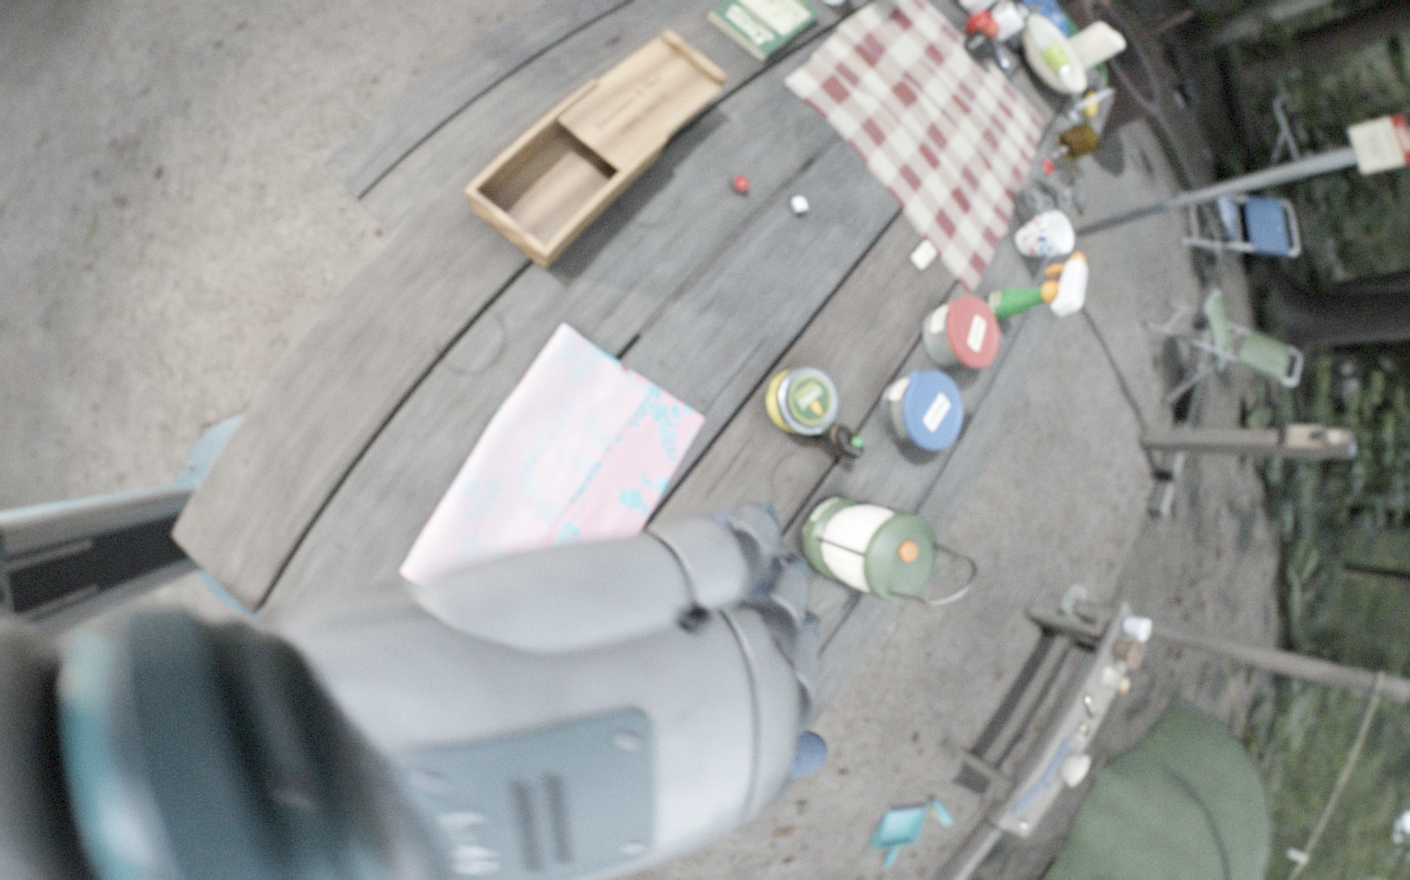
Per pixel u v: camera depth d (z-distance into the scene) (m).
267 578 0.408
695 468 0.599
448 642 0.061
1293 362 3.688
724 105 0.606
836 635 1.034
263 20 0.832
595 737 0.066
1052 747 1.392
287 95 0.911
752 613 0.097
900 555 0.493
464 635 0.064
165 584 0.590
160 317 0.805
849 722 1.580
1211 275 2.840
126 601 0.468
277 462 0.418
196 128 0.795
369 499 0.459
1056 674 2.061
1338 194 2.190
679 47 0.522
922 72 0.731
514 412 0.509
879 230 0.697
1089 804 2.217
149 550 0.548
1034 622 1.952
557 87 0.810
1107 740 2.319
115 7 0.533
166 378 0.824
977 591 1.795
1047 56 0.868
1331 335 3.250
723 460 0.608
